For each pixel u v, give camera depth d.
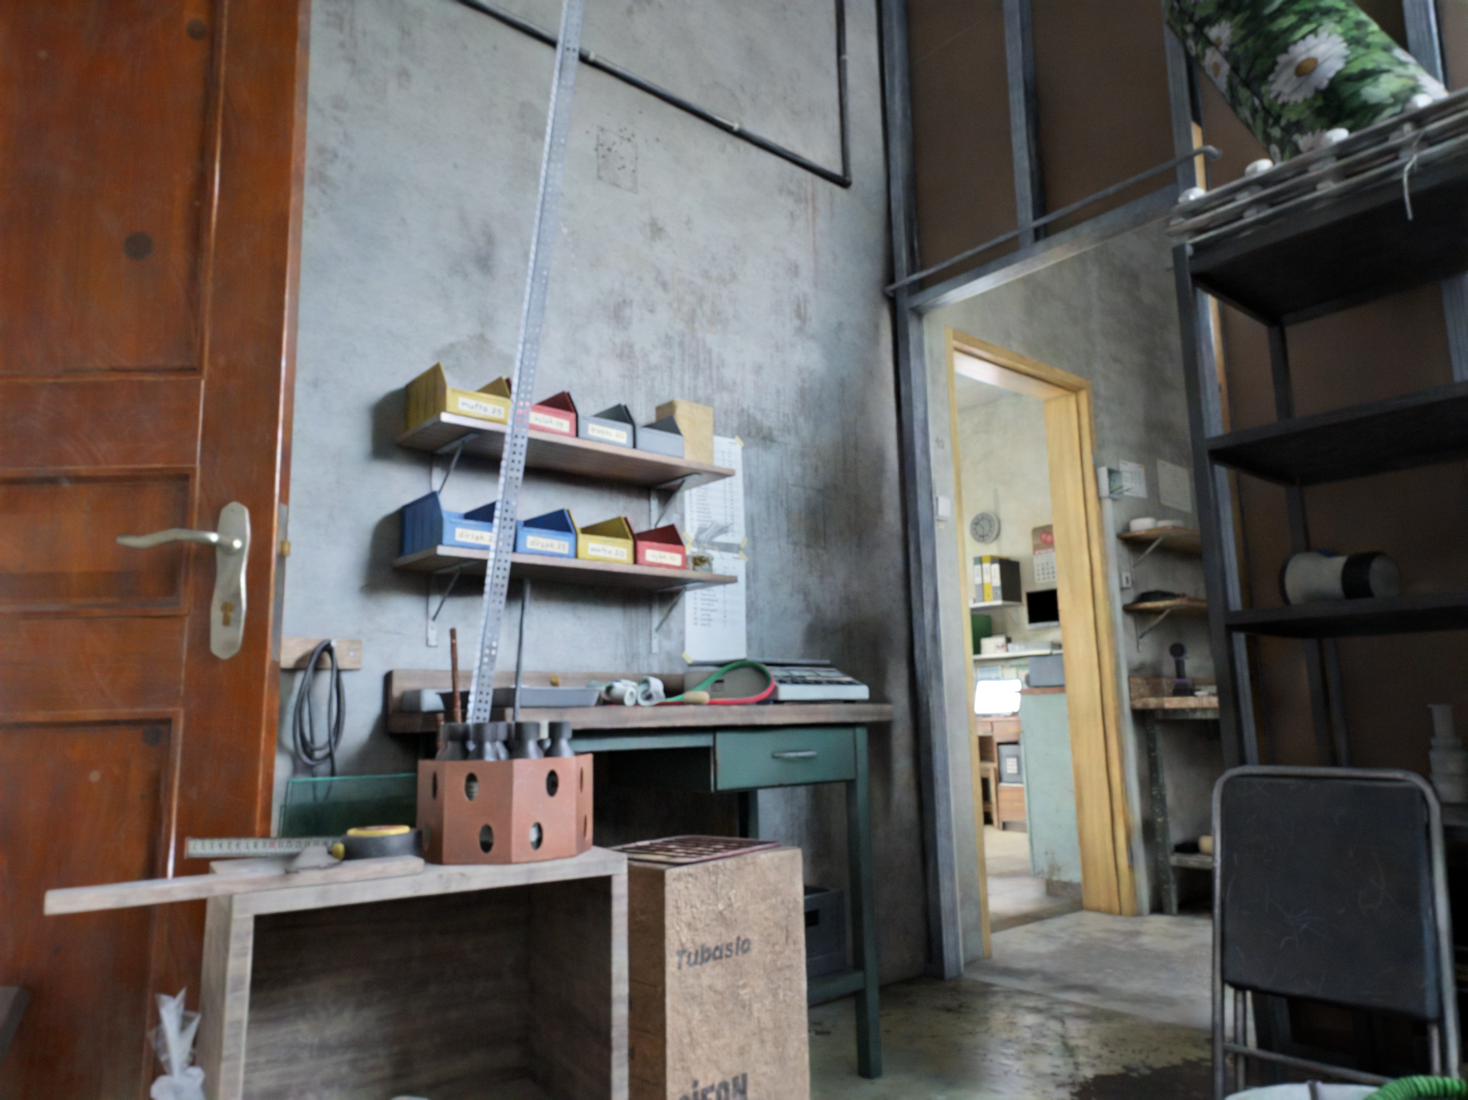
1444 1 2.293
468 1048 1.205
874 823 2.970
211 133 1.459
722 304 2.860
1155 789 3.941
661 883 1.177
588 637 2.408
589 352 2.529
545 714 1.730
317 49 2.172
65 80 1.479
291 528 1.992
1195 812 4.270
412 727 1.956
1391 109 1.966
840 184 3.291
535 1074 1.214
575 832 1.072
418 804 1.090
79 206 1.446
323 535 2.030
